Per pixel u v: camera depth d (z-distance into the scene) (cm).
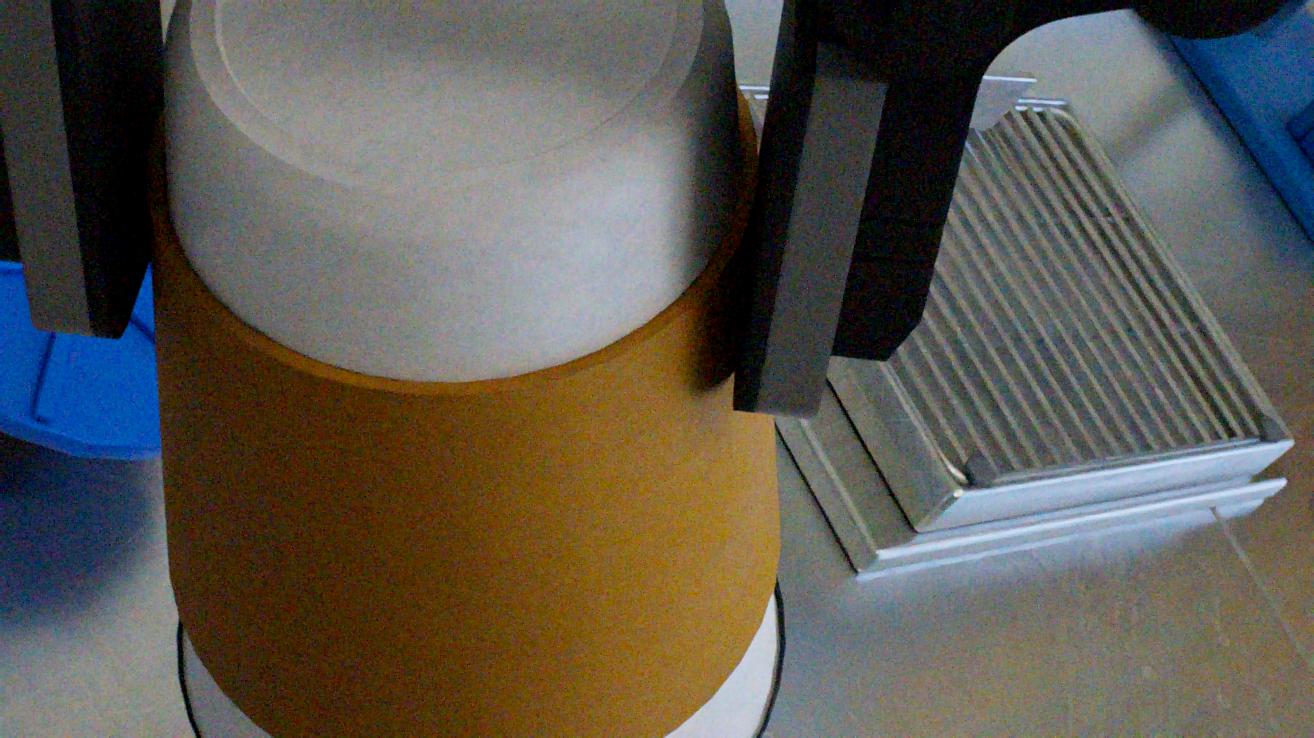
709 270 17.0
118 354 48.9
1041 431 70.4
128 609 50.2
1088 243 83.2
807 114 15.1
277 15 16.3
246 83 15.9
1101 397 73.9
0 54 15.3
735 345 17.9
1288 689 75.1
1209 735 71.0
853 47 14.6
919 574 68.0
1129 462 71.9
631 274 16.2
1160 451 73.5
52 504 50.8
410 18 16.3
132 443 47.5
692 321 16.9
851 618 65.0
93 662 48.8
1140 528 76.2
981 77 15.3
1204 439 75.9
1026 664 68.1
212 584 19.5
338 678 19.1
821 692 62.3
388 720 19.4
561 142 15.6
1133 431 76.7
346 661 18.9
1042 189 80.7
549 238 15.4
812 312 16.5
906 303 16.9
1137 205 83.5
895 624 65.9
